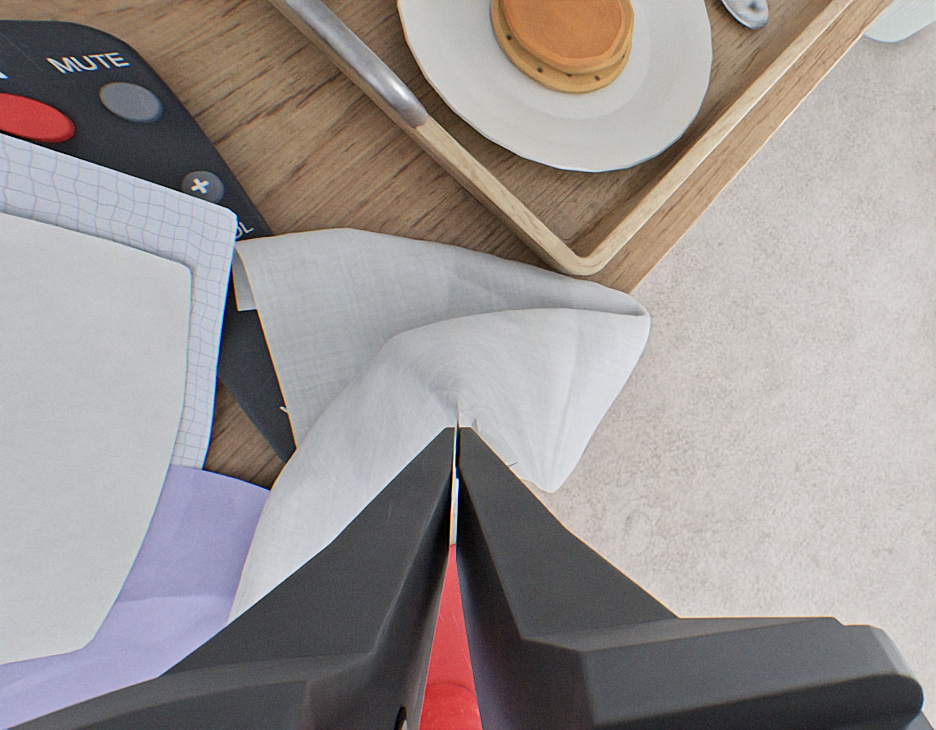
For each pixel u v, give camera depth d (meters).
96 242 0.231
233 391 0.248
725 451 1.278
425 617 0.089
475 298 0.299
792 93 0.403
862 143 1.479
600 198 0.336
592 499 1.152
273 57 0.276
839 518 1.398
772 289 1.348
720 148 0.377
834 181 1.437
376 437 0.178
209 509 0.255
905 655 1.462
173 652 0.250
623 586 0.077
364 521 0.082
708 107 0.366
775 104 0.396
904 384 1.503
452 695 0.977
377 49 0.291
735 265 1.310
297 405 0.254
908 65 1.555
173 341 0.242
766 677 0.050
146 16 0.258
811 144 1.413
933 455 1.532
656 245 0.355
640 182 0.344
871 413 1.454
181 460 0.252
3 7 0.245
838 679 0.051
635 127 0.337
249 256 0.241
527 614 0.070
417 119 0.264
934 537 1.520
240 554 0.258
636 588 0.077
